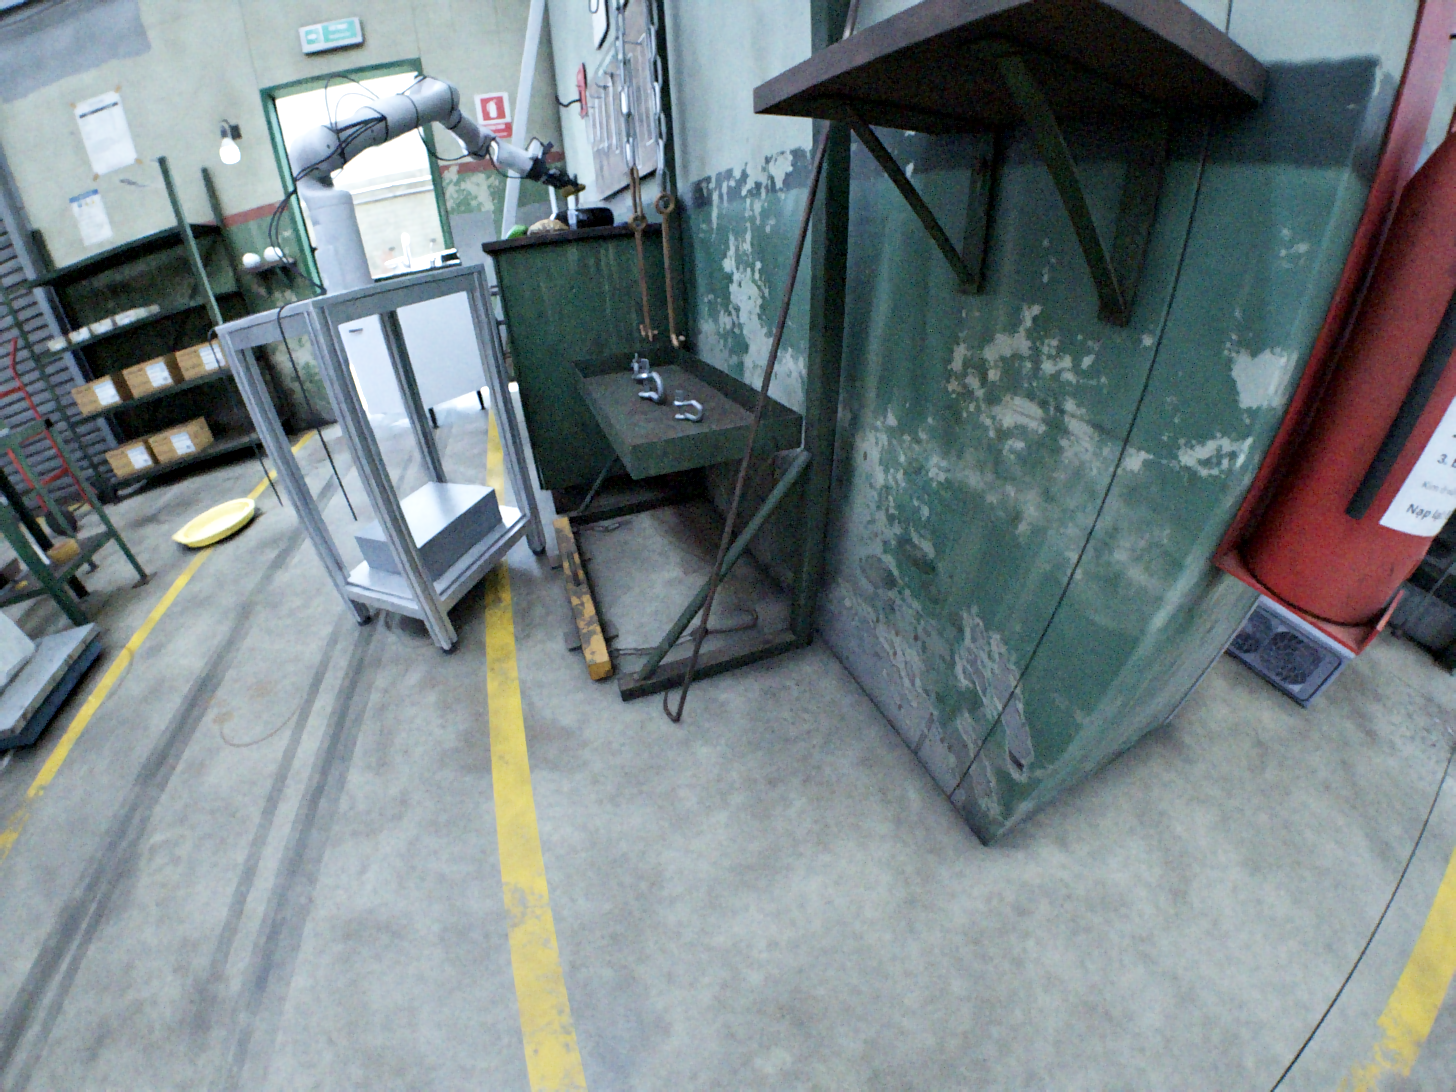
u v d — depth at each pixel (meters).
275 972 0.541
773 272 0.885
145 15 1.393
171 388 2.159
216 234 2.151
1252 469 0.298
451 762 0.875
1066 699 0.493
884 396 0.695
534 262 1.202
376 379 2.398
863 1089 0.432
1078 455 0.425
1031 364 0.449
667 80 0.964
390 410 2.493
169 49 1.540
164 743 0.889
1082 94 0.255
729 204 0.961
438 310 2.330
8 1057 0.341
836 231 0.607
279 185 2.162
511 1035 0.506
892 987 0.527
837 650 1.027
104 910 0.566
